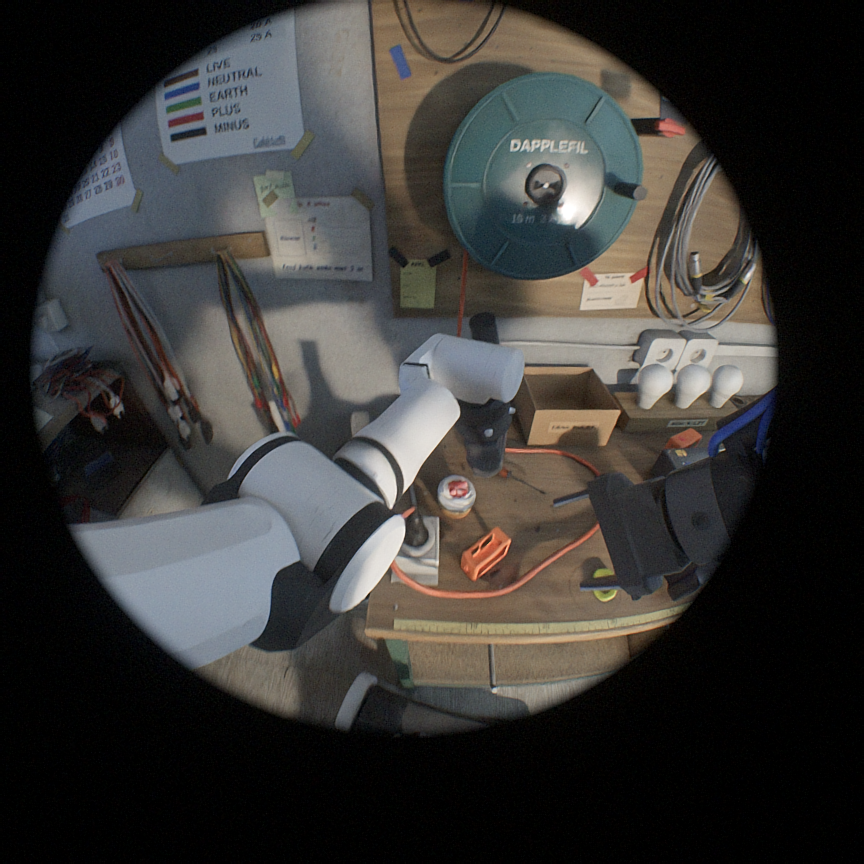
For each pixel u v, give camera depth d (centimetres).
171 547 14.2
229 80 47.8
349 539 19.6
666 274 58.6
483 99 36.6
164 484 100.8
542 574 45.7
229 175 57.4
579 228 44.0
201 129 52.6
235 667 94.0
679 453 54.0
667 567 23.8
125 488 89.3
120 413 96.9
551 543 49.6
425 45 40.5
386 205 57.1
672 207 51.7
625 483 31.5
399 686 91.2
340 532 19.9
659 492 26.6
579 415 61.4
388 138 51.0
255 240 62.6
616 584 28.4
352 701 74.5
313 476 23.1
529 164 40.0
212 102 49.9
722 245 53.7
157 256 65.9
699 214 51.4
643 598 40.4
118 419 98.8
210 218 62.3
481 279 63.3
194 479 117.2
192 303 73.9
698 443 63.2
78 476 92.0
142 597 11.3
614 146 37.6
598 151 38.2
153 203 60.9
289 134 52.8
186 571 13.6
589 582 31.4
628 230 55.1
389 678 93.4
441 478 61.6
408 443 29.8
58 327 77.0
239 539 17.1
